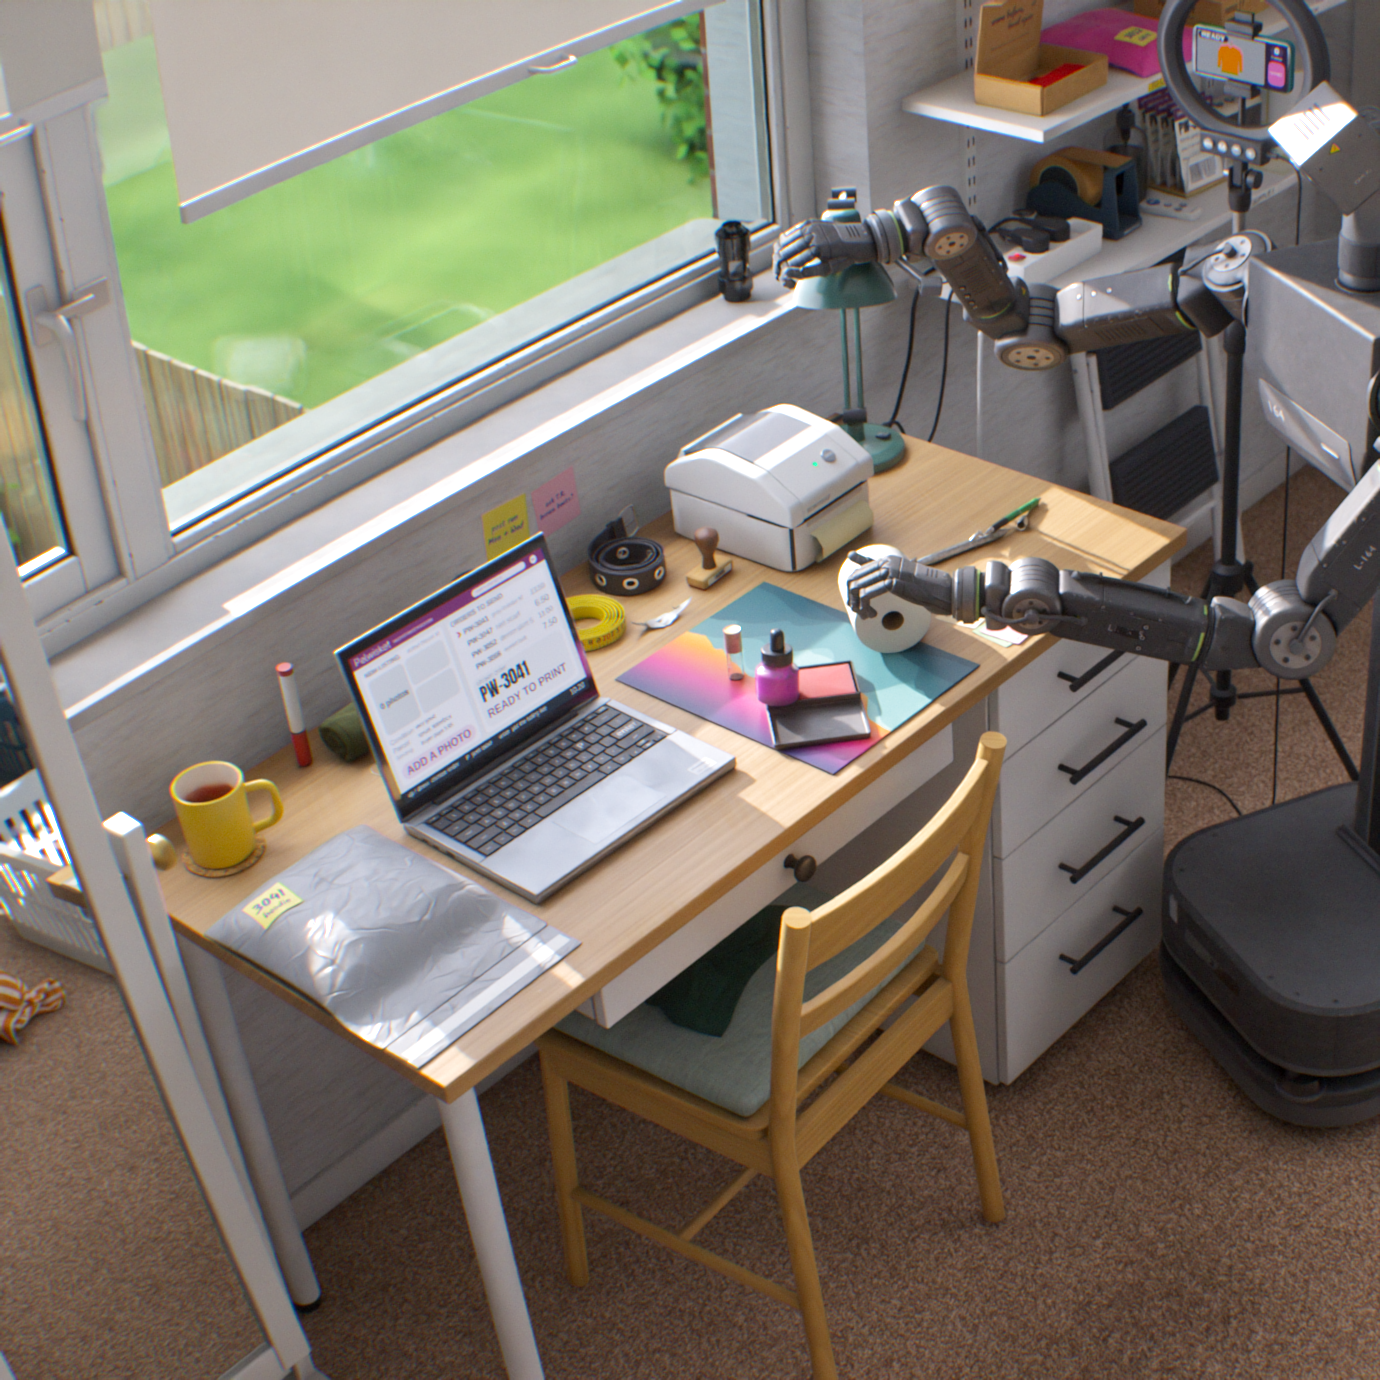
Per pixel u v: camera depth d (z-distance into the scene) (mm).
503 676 2655
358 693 2506
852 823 2716
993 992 3175
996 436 3832
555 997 2347
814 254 2705
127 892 2305
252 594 2645
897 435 3277
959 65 3397
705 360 3135
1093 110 3263
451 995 2345
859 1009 2756
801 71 3276
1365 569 2633
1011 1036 3219
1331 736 3683
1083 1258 3034
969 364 3698
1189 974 3279
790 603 2949
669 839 2561
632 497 3153
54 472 2493
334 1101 3049
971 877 2736
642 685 2802
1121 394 3962
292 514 2789
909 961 2828
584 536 3100
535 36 2735
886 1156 3191
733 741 2711
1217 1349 2902
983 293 2905
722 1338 2921
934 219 2750
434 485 2848
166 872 2512
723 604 2954
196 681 2619
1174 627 2661
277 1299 2587
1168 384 4232
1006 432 3852
